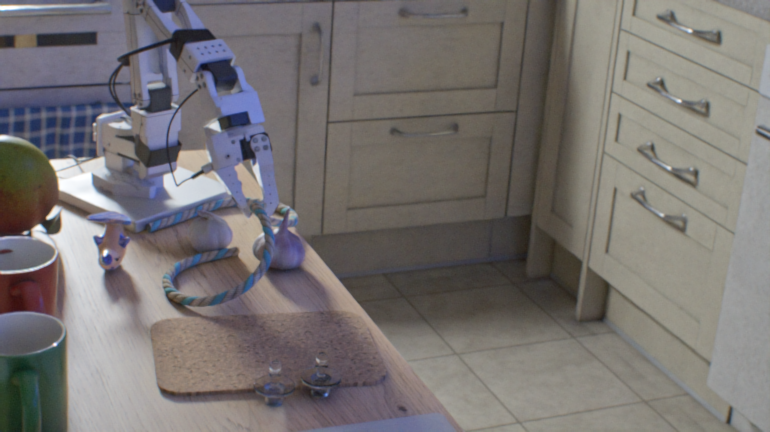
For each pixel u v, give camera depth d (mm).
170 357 1194
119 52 2641
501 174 3161
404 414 1133
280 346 1229
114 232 1375
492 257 3326
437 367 2770
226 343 1227
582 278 2990
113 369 1174
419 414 1135
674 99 2510
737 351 2441
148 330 1250
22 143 1380
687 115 2546
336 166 2975
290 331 1259
